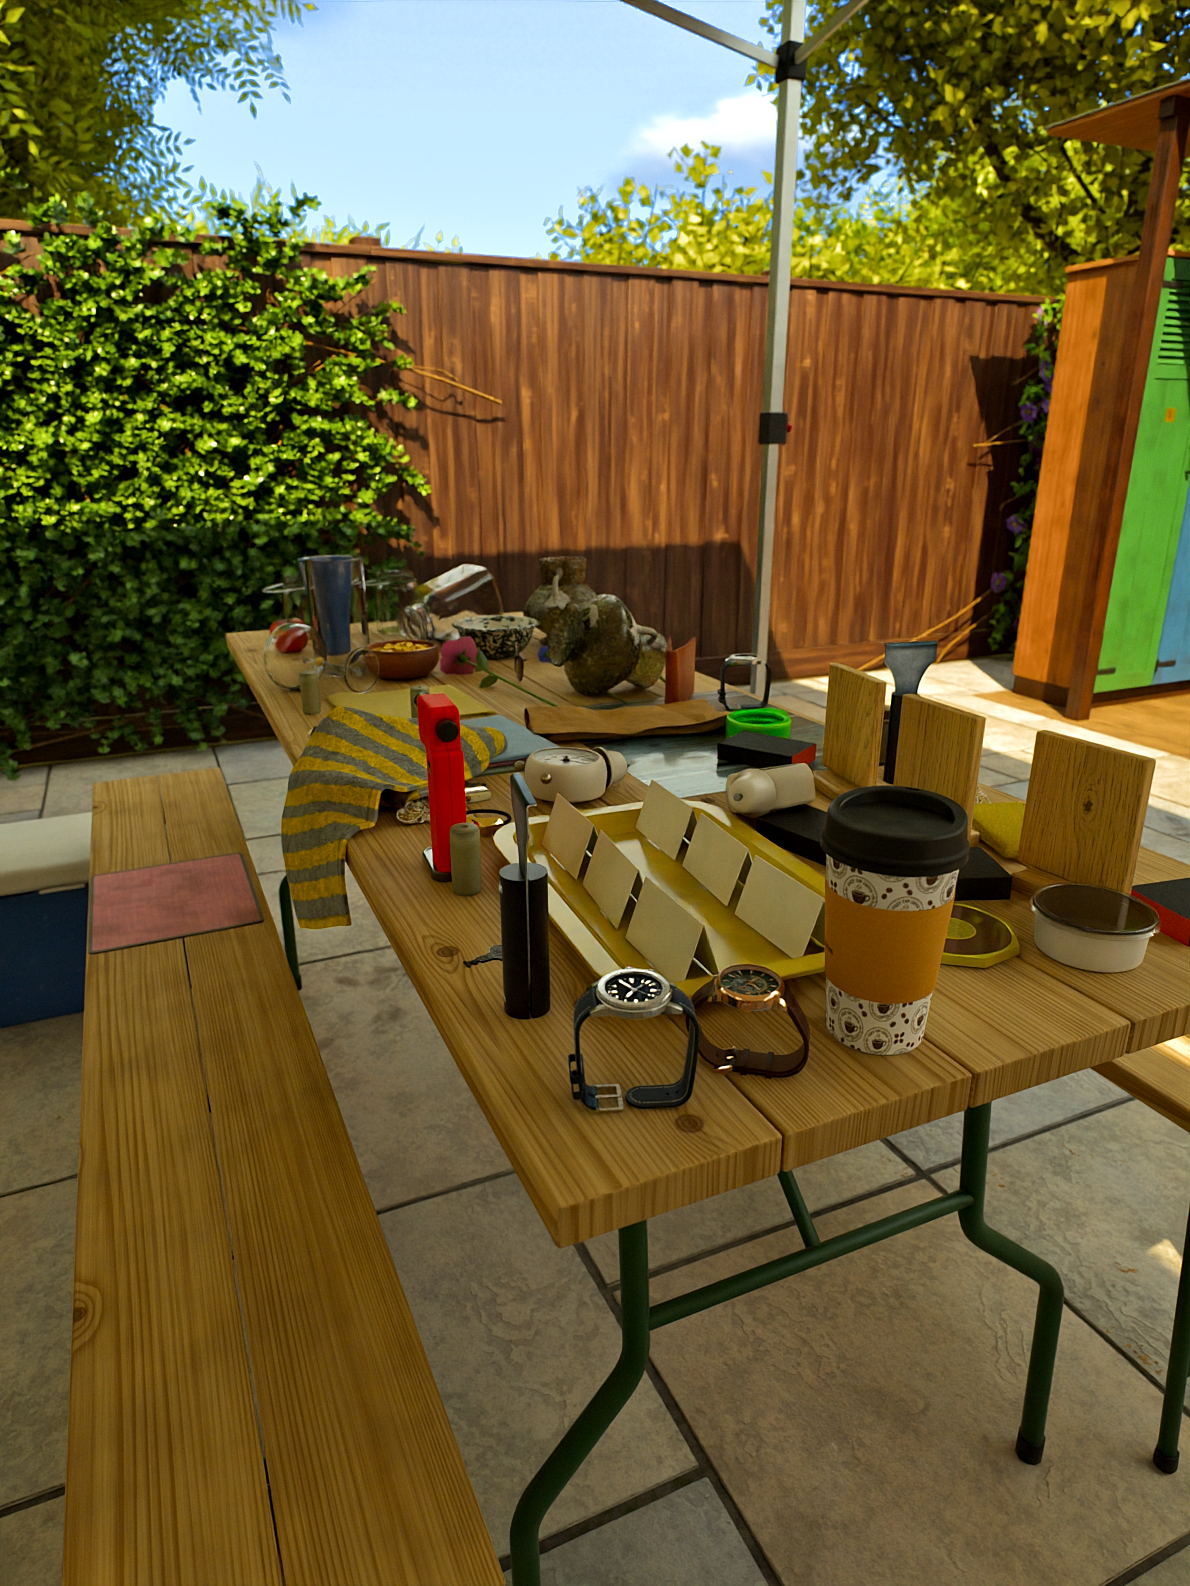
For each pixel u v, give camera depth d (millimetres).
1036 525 4432
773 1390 1244
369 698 1504
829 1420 1205
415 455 3923
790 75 2509
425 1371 747
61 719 3566
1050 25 10276
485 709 1437
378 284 3690
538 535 4237
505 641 1759
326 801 1051
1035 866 867
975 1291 1387
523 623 1859
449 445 3965
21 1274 1420
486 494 4094
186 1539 632
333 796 1042
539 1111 579
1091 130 3856
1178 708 4420
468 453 4005
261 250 3383
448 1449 689
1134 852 790
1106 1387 1245
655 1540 1073
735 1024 665
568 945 770
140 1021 1201
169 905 1498
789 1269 919
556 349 4023
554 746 1221
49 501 3331
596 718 1359
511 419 4036
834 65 12002
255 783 3477
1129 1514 1099
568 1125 567
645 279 4087
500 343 3928
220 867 1632
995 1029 658
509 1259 1444
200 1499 656
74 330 3182
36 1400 1233
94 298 3234
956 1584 1031
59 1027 2023
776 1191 1574
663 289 4139
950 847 578
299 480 3696
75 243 3200
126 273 3284
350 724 1137
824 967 698
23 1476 1142
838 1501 1113
